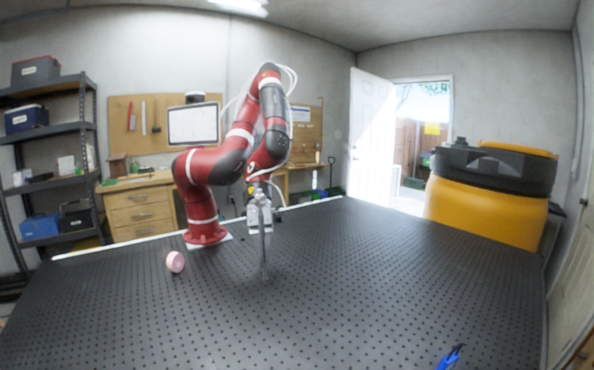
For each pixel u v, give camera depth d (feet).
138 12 4.395
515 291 1.652
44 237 3.233
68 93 3.766
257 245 2.071
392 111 10.087
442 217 4.047
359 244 2.958
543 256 5.259
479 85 6.439
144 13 4.537
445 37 6.891
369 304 1.818
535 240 2.930
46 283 1.332
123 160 5.098
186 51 5.919
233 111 7.621
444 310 1.631
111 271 1.905
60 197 4.281
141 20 4.574
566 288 2.767
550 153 2.555
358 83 8.021
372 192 10.125
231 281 2.097
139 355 1.057
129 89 5.127
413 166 18.547
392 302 1.821
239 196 8.591
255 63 7.612
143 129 5.636
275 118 2.180
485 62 5.966
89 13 3.321
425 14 5.736
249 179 2.286
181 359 1.133
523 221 2.841
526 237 2.890
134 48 4.791
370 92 8.582
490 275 2.012
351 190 9.102
